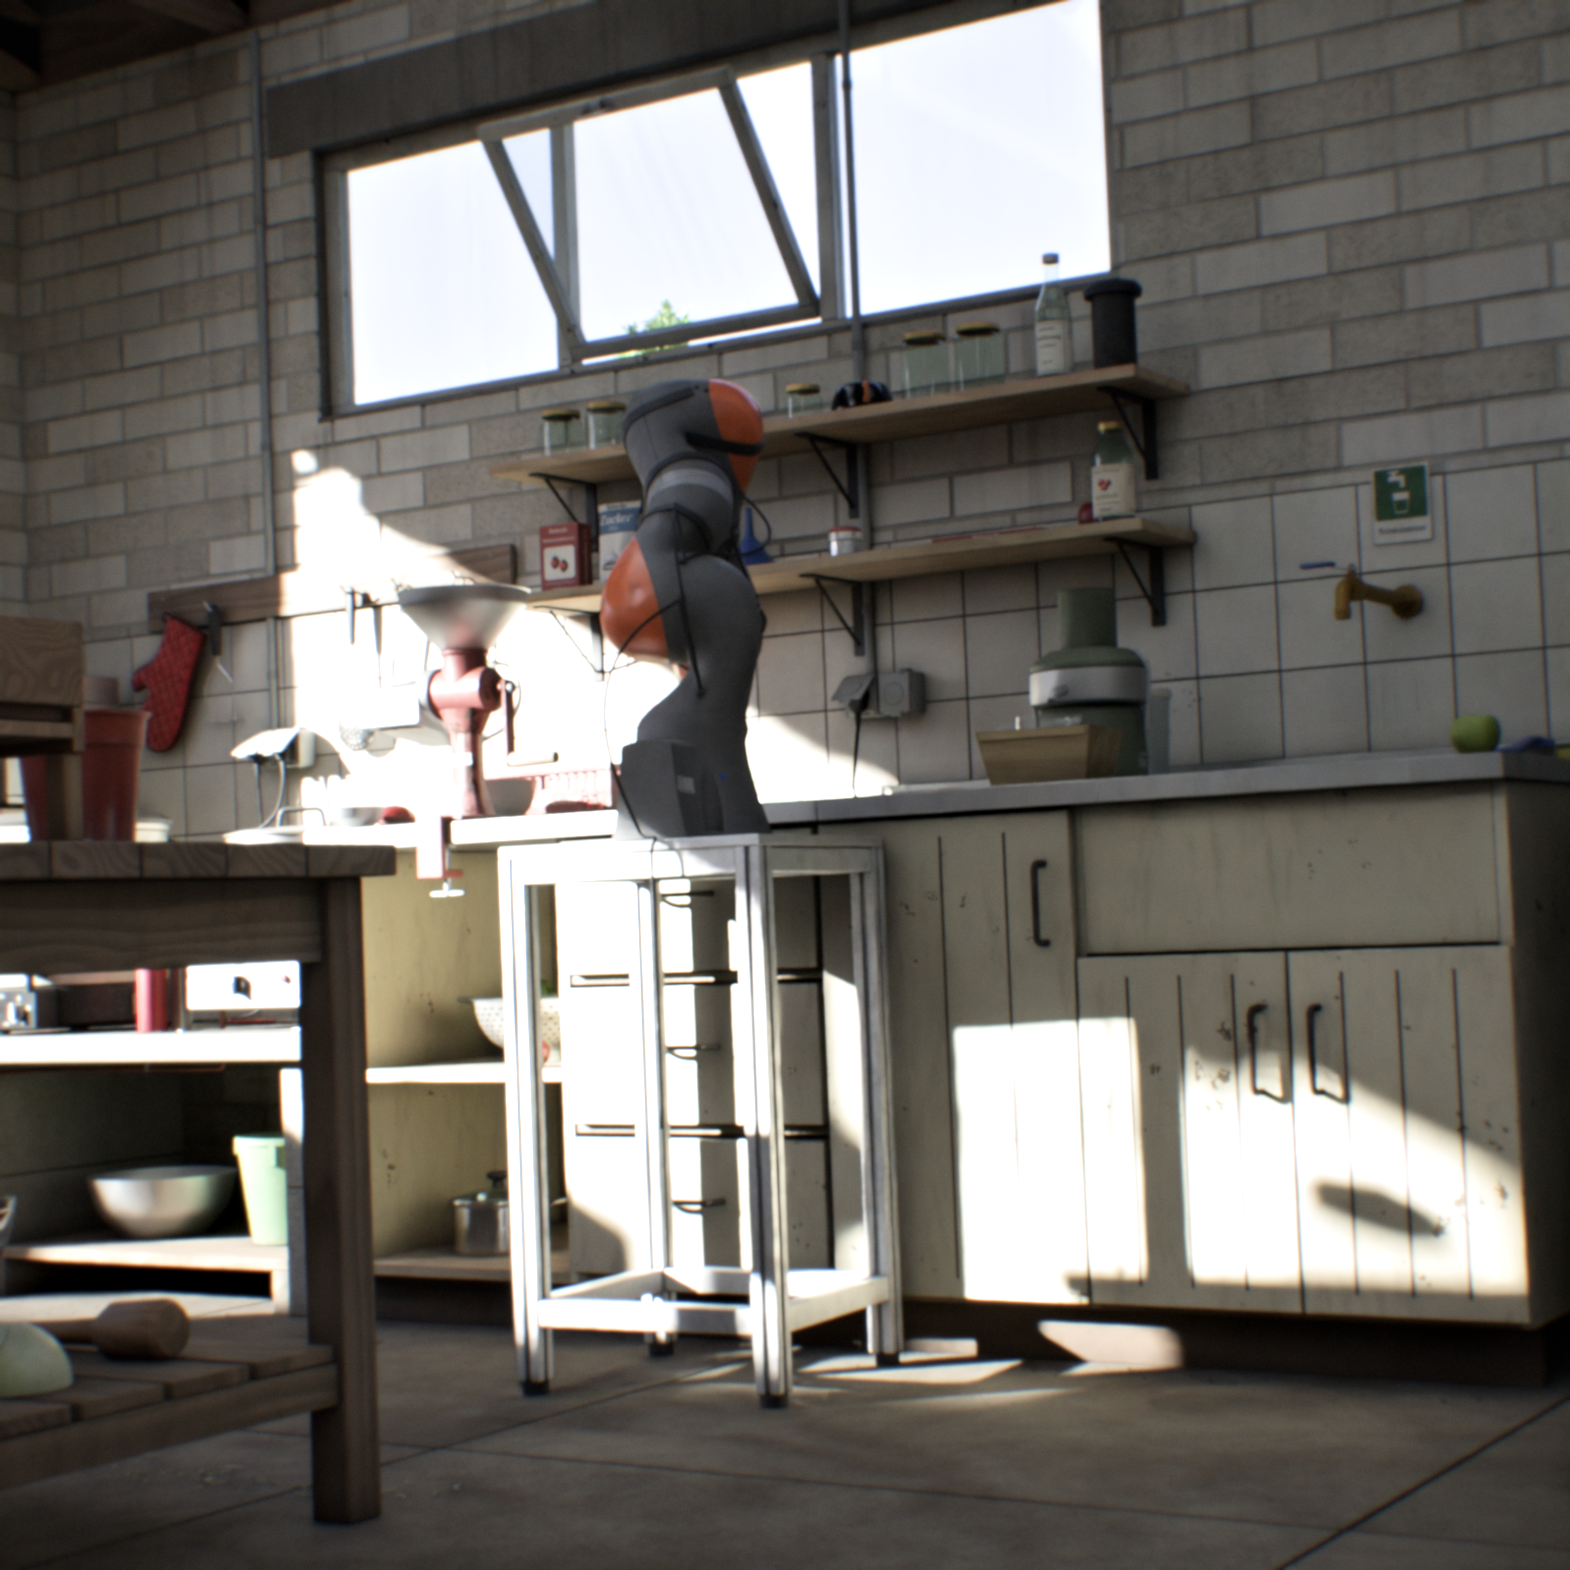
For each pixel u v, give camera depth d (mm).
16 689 2794
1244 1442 3441
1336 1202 3818
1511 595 4415
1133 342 4638
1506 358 4438
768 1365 3820
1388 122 4559
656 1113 4335
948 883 4163
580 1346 4453
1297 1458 3329
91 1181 5395
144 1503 3332
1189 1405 3711
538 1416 3824
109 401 6163
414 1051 5018
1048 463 4886
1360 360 4571
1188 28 4756
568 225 5535
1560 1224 3815
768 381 5208
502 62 5571
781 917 4324
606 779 5067
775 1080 3848
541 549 5293
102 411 6180
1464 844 3752
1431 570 4488
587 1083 4521
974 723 4941
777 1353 3806
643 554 4125
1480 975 3715
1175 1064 3954
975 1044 4132
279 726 5851
